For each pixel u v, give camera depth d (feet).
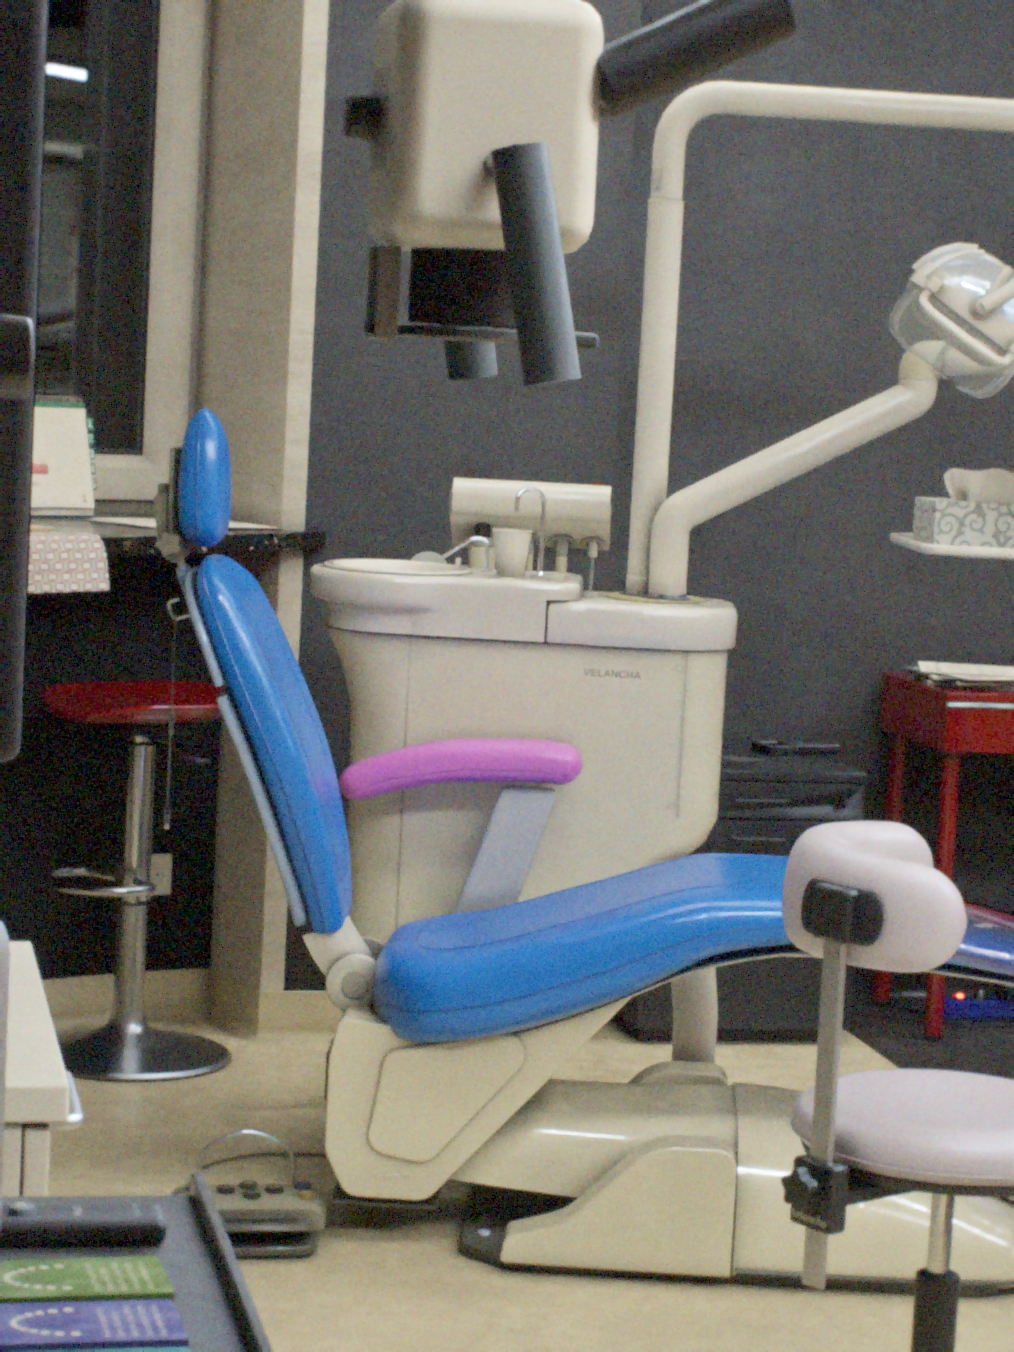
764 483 16.755
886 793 21.372
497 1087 14.851
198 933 19.918
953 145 21.111
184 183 19.772
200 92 19.768
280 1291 14.195
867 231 21.048
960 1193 11.100
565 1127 15.026
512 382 19.254
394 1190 14.953
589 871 16.618
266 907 19.299
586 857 16.611
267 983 19.358
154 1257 5.915
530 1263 14.628
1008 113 16.911
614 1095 15.484
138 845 18.491
